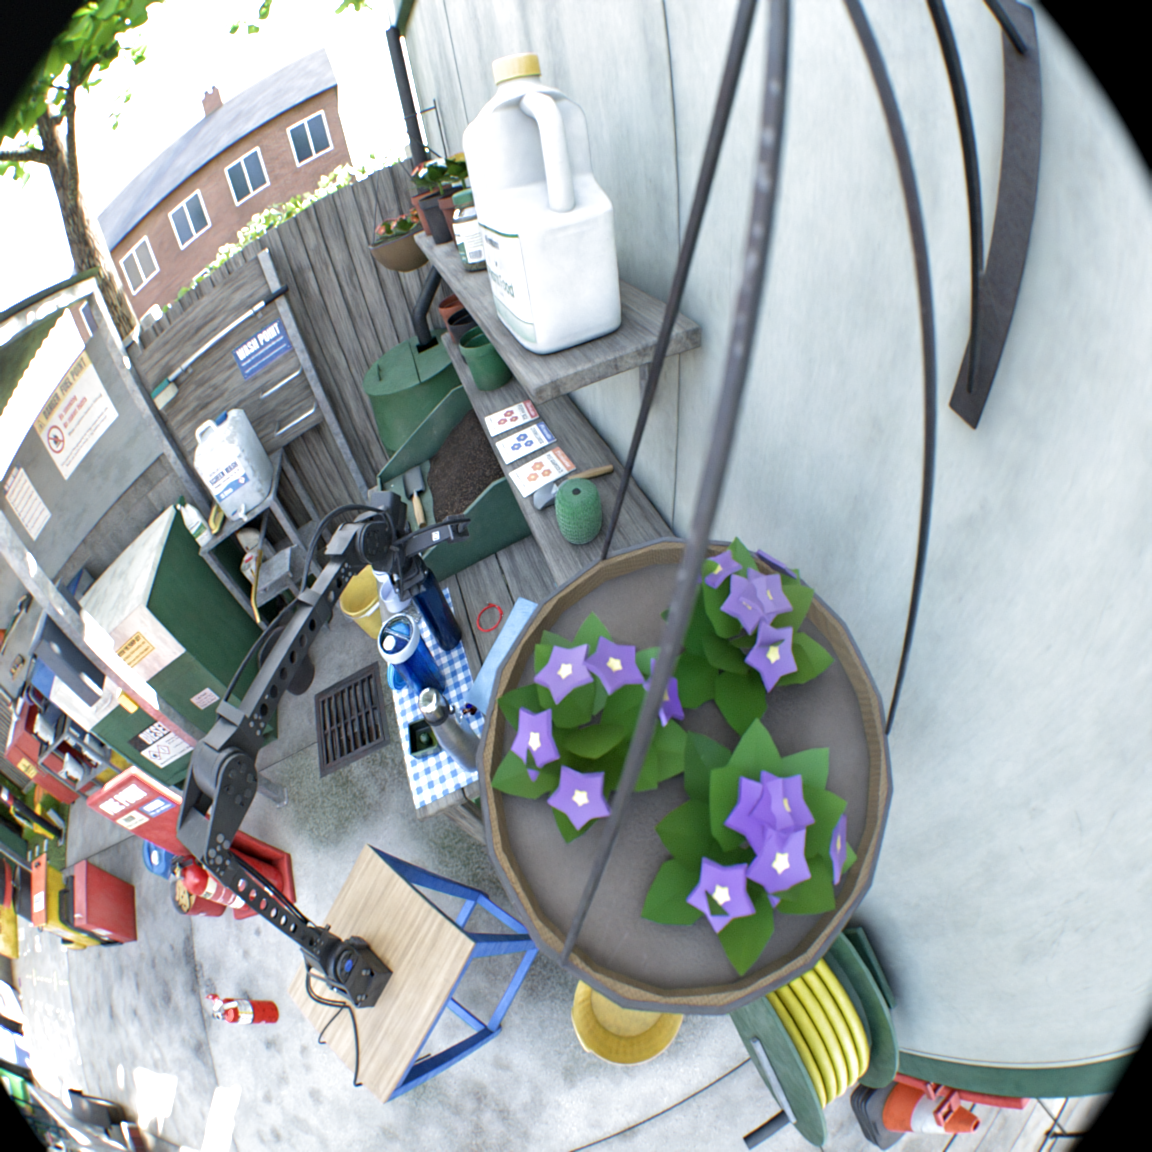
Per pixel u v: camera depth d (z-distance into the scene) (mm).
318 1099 1019
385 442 1826
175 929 1403
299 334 1632
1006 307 113
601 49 312
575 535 685
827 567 383
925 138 111
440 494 1394
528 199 330
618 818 123
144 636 1229
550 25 349
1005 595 185
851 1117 745
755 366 380
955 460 203
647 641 321
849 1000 348
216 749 390
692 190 337
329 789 1834
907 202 55
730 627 286
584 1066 1122
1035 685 165
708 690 288
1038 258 82
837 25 105
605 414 820
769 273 305
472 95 710
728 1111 925
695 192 93
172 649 1346
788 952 196
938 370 191
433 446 1540
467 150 325
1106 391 68
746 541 517
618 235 503
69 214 704
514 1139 969
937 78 74
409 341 1876
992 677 207
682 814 226
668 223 394
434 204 775
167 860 1359
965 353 155
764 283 56
